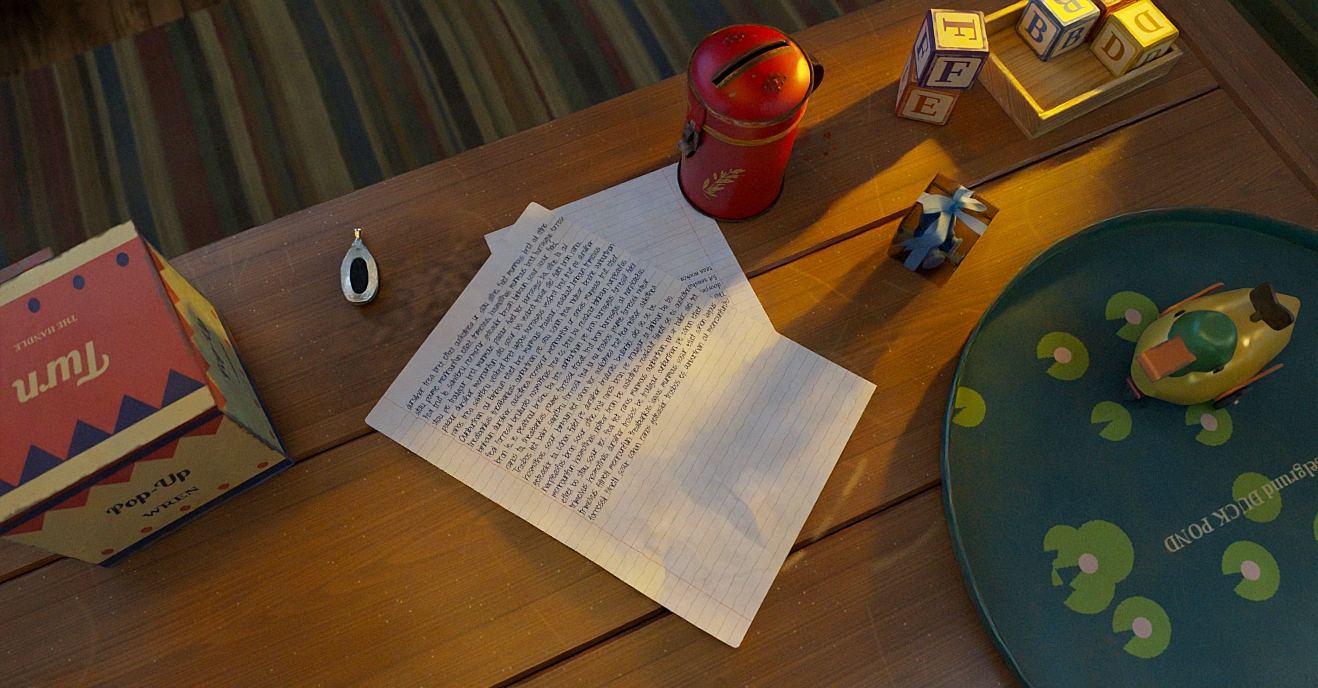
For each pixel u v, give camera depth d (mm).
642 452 611
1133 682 553
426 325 649
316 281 662
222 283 662
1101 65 735
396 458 611
